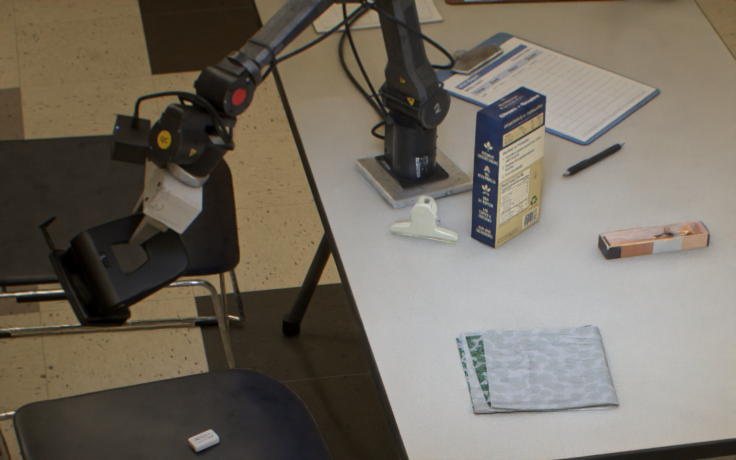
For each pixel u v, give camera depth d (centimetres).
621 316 301.1
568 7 372.9
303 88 347.3
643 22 369.8
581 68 355.0
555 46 361.5
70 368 410.3
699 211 323.1
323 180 325.7
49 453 319.6
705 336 298.2
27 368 409.8
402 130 318.7
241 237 447.1
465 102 345.6
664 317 301.3
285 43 287.2
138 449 321.9
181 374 410.1
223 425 326.5
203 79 283.5
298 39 360.2
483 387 286.7
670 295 305.6
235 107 284.0
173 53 507.6
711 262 312.5
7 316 422.7
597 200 324.2
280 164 469.9
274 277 436.2
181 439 323.9
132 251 361.9
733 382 290.3
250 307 427.8
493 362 290.9
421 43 309.1
